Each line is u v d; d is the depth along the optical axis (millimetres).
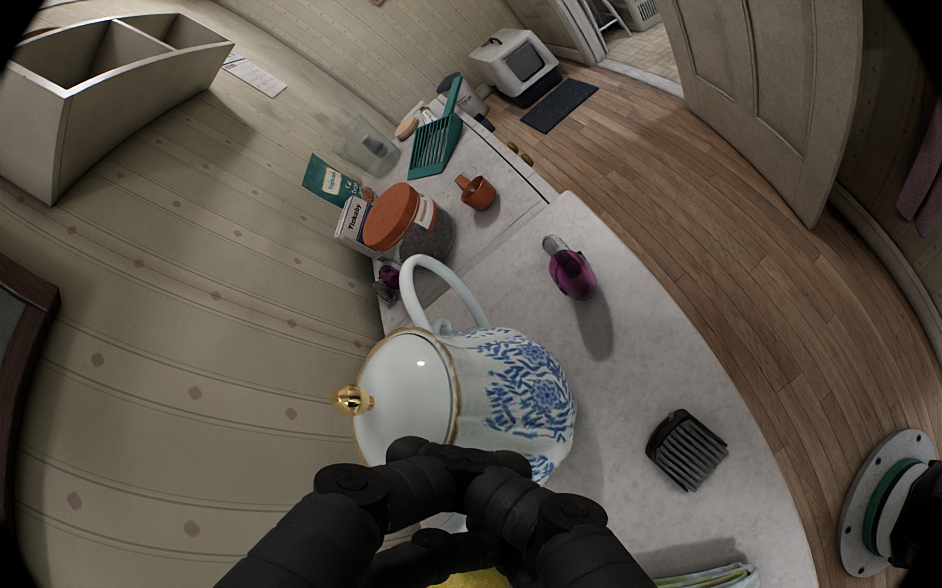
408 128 711
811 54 205
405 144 722
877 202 284
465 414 145
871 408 292
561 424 183
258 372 284
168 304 226
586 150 1319
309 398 319
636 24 1265
